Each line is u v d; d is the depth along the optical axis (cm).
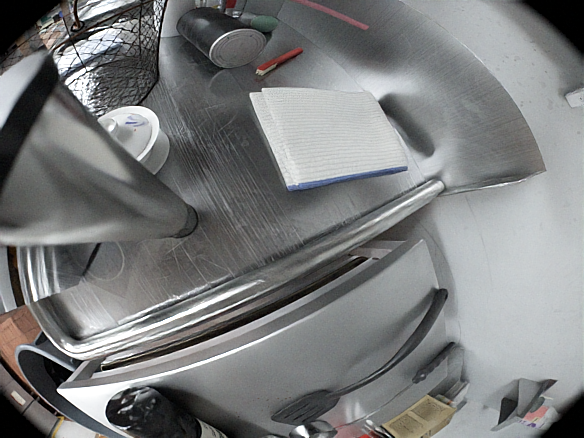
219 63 22.2
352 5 15.1
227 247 23.6
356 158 28.4
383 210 27.4
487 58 10.4
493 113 16.0
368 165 29.2
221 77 24.2
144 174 6.7
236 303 19.7
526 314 22.7
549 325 15.0
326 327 18.8
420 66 19.9
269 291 21.1
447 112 22.9
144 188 6.6
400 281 22.3
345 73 32.6
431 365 23.2
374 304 20.9
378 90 30.9
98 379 10.6
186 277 21.7
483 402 30.9
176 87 21.8
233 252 23.7
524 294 23.7
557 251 15.4
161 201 8.9
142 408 7.4
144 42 18.3
